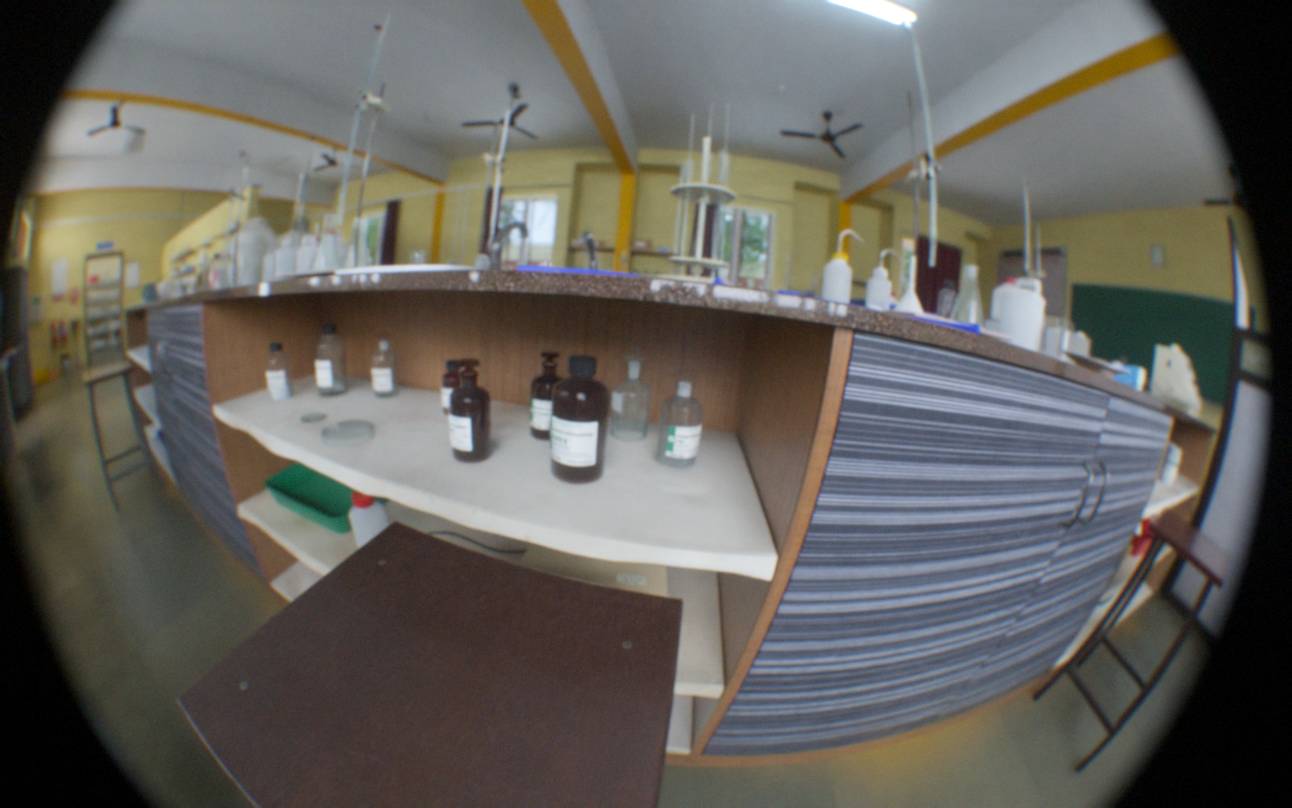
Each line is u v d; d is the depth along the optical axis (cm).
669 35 249.9
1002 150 237.2
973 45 122.6
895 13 135.6
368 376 86.3
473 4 190.1
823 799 35.8
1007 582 32.2
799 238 608.2
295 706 11.3
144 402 77.4
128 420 97.0
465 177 611.8
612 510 43.8
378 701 15.2
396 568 29.0
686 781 45.9
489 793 11.4
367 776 9.3
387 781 9.7
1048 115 131.2
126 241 191.8
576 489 47.9
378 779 9.5
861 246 591.1
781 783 42.5
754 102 356.2
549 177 593.8
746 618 42.4
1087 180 162.0
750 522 42.7
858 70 233.6
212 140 227.9
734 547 37.7
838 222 543.1
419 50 242.5
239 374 57.8
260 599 60.9
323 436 50.0
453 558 32.5
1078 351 69.4
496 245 78.3
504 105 402.4
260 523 54.1
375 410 65.7
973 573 32.8
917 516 32.4
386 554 30.4
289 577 67.2
